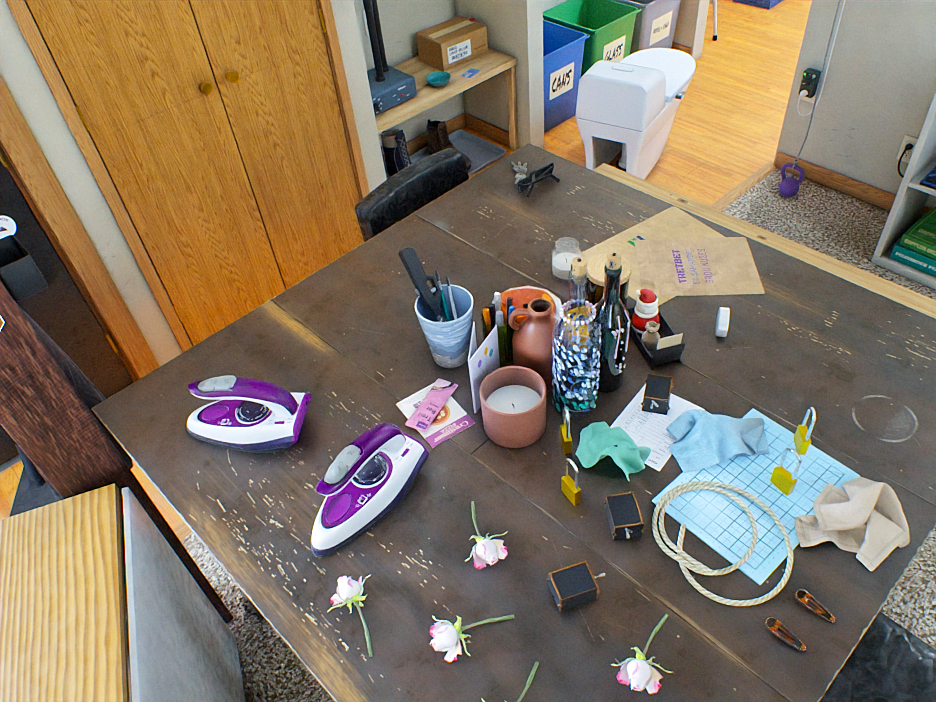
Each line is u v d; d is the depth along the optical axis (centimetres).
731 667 109.1
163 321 280.8
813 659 109.0
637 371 151.5
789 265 170.9
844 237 319.2
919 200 302.7
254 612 218.8
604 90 317.7
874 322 156.1
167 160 250.7
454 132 401.0
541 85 362.6
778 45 452.1
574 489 128.1
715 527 125.1
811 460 132.9
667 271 172.3
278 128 274.1
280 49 259.3
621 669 107.6
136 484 167.7
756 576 118.4
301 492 136.9
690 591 117.8
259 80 259.4
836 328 155.7
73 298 251.9
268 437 140.4
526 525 128.5
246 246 290.2
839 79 315.1
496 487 134.5
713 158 369.6
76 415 148.2
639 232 183.5
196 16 233.9
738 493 129.4
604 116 324.6
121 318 266.4
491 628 116.1
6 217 224.4
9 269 127.4
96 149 232.8
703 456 134.4
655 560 122.1
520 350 143.7
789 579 117.9
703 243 178.4
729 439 134.8
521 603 118.6
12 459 266.3
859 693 131.6
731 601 115.3
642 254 177.3
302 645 116.5
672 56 362.2
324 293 176.5
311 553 127.9
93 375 271.7
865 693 131.5
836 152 333.9
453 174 210.0
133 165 243.5
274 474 140.3
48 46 209.7
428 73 347.8
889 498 123.4
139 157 243.6
